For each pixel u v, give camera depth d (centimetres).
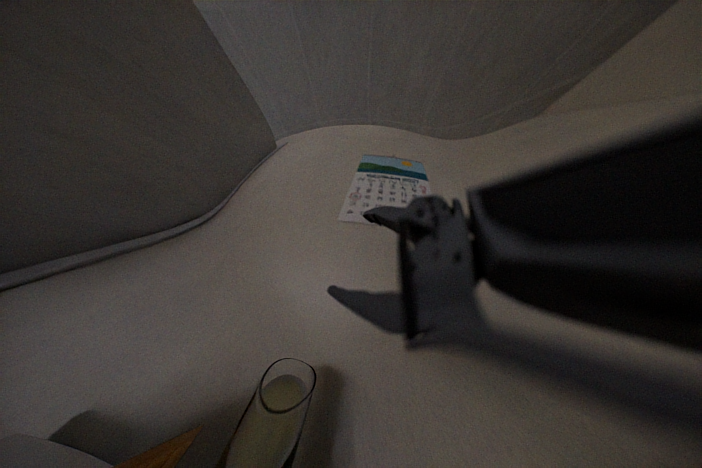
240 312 29.1
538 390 19.5
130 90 53.0
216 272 37.9
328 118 124.3
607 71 81.7
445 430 17.6
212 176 63.9
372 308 6.9
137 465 14.8
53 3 49.6
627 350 22.3
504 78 83.7
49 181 46.6
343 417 18.3
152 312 32.8
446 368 19.6
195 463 19.8
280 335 25.8
